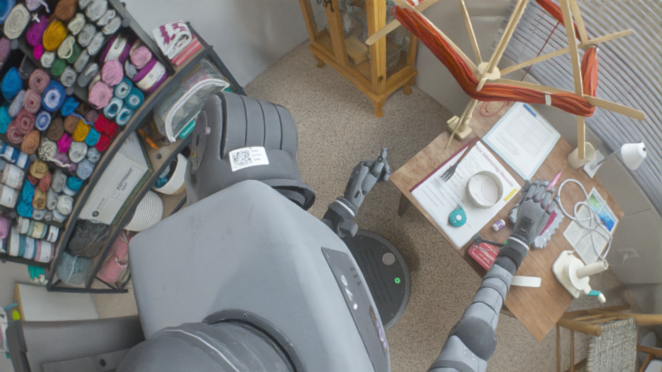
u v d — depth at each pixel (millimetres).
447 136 758
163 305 114
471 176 724
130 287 1077
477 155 742
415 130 1350
